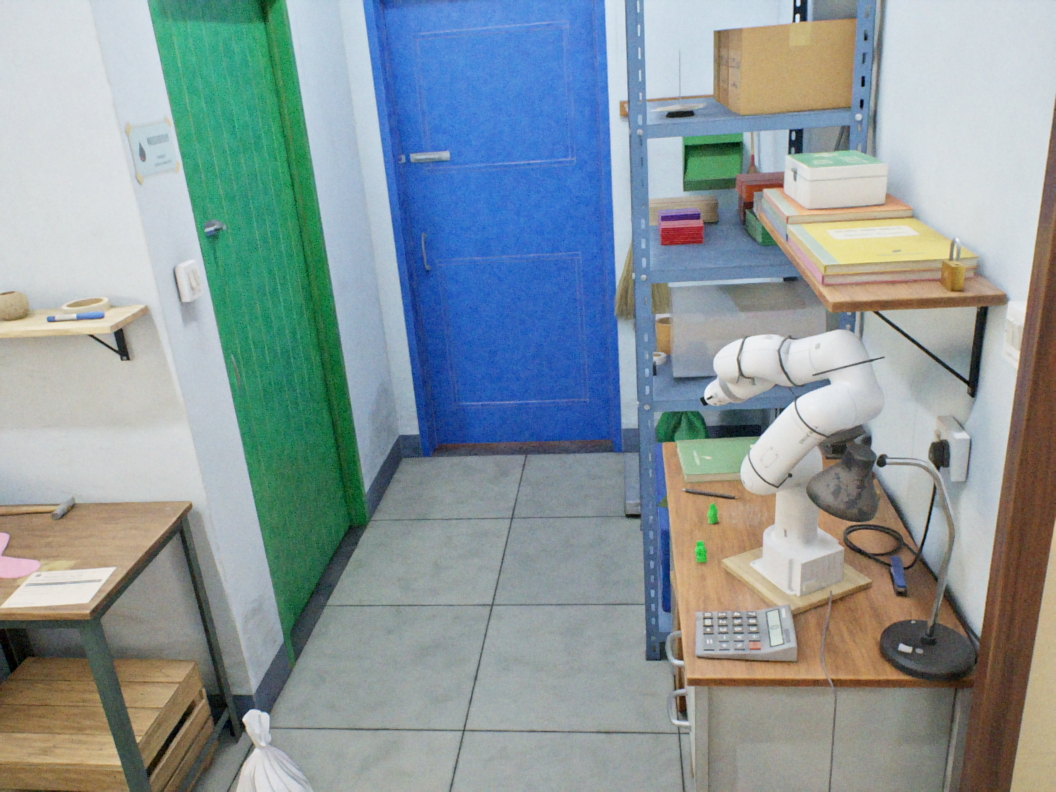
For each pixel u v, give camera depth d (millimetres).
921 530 1863
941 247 1540
